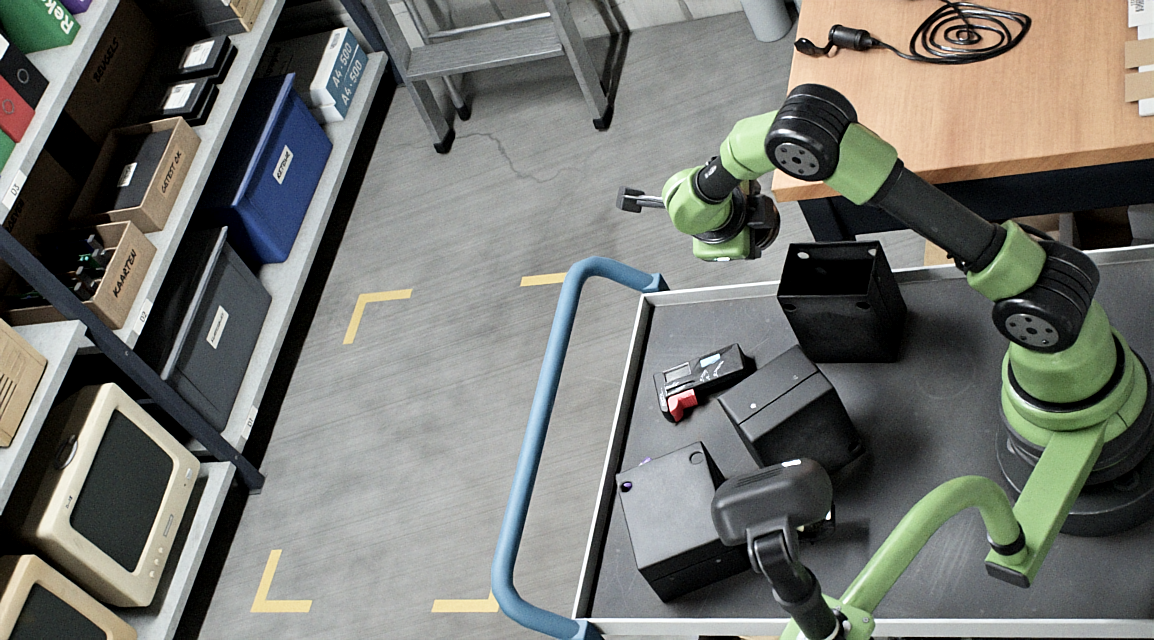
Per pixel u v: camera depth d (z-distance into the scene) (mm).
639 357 1880
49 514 2756
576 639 1638
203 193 3383
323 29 3891
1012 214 1928
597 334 3142
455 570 2921
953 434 1637
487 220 3488
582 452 2971
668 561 1598
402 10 3781
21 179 2711
